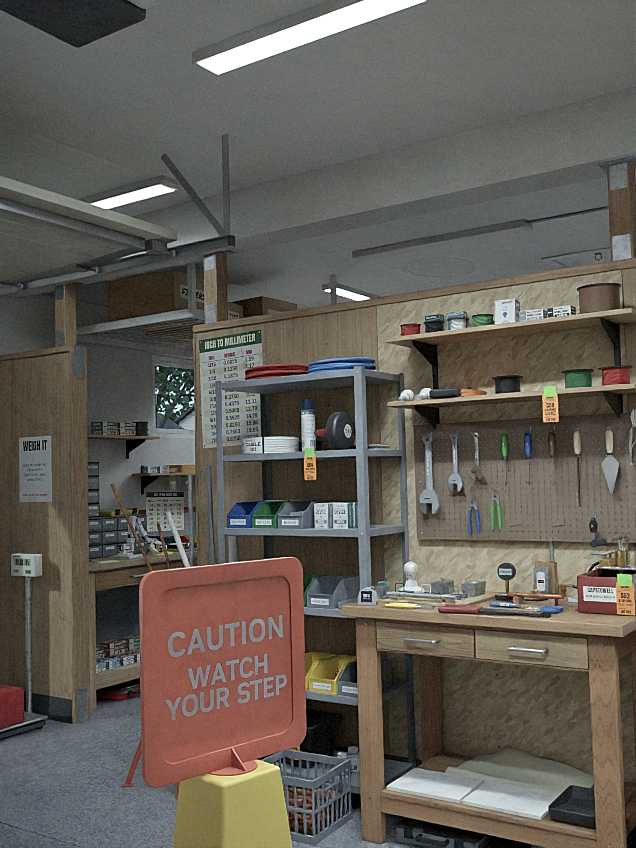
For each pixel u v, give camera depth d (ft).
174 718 3.505
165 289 17.865
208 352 15.434
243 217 14.894
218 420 13.621
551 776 11.472
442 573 12.824
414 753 12.924
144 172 14.061
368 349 13.642
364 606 11.271
